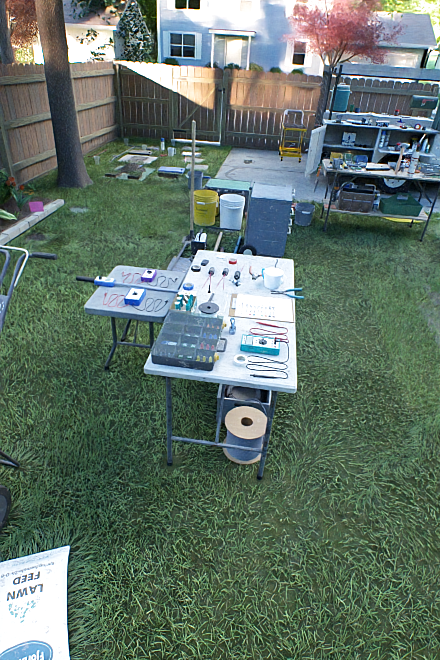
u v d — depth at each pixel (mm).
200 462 2140
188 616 1581
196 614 1540
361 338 3212
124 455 2184
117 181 6437
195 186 6370
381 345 3126
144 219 5023
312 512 1971
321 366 2910
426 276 4250
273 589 1677
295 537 1864
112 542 1780
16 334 2972
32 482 1996
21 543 1761
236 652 1490
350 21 22459
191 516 1920
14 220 4768
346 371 2859
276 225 4105
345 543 1854
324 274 4142
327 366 2914
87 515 1895
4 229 4529
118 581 1670
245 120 9199
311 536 1872
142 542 1793
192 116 9253
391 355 3068
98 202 5499
